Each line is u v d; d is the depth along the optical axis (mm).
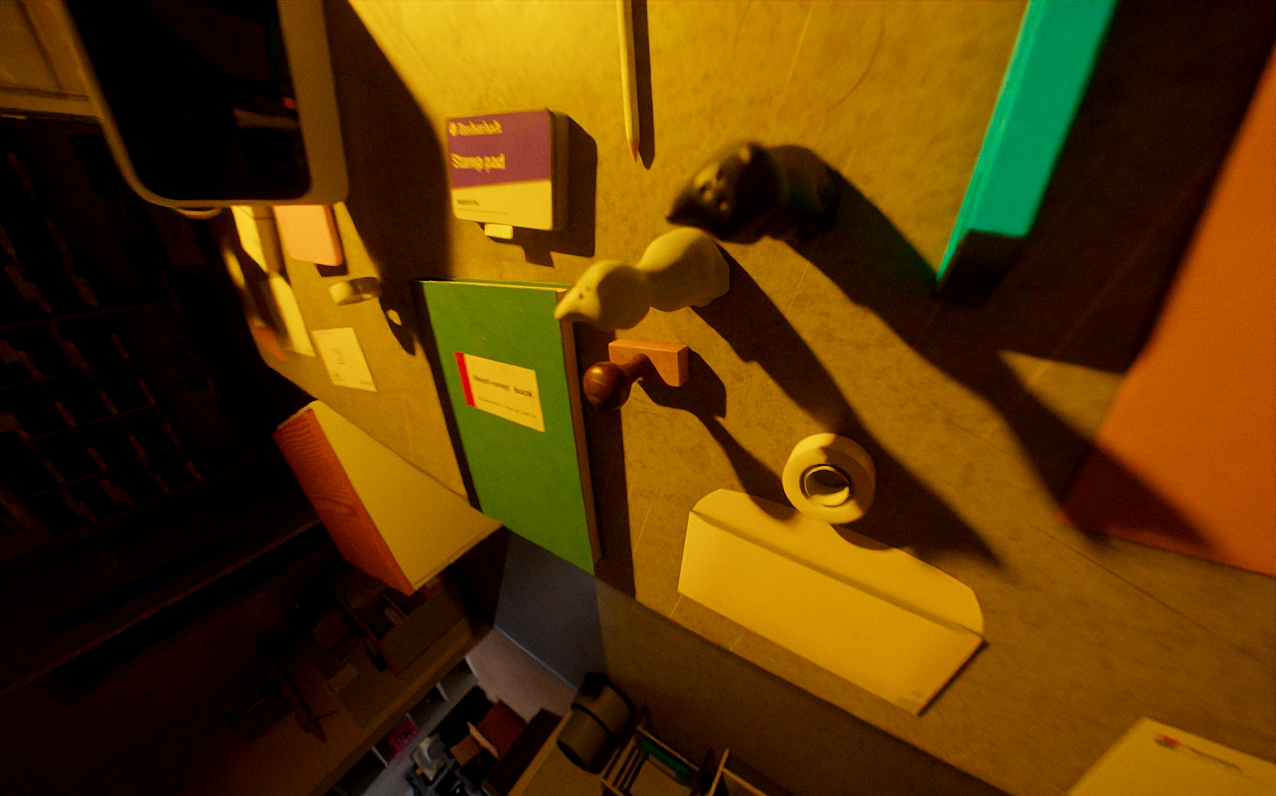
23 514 1567
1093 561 183
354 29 329
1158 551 166
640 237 257
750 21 178
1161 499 158
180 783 2073
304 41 340
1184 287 132
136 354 1939
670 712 2159
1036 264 157
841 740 1479
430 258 392
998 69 140
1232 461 140
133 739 2210
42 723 1863
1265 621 152
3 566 1668
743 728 1823
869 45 159
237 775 2139
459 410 423
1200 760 184
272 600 2811
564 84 242
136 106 280
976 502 205
